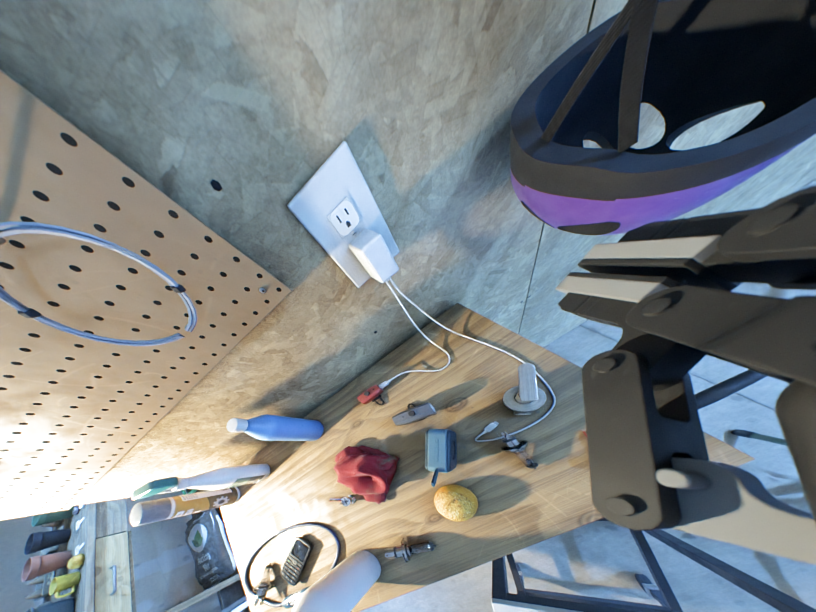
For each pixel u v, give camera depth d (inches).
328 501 19.65
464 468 15.39
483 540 13.94
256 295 10.51
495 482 14.38
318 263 11.24
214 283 9.34
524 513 13.35
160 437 16.72
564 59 8.10
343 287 13.02
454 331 17.69
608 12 8.32
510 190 12.61
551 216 9.82
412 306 17.06
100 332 8.99
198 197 7.61
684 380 2.30
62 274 7.23
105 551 41.39
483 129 9.62
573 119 9.62
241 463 26.87
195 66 5.73
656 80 8.29
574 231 10.50
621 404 2.13
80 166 5.80
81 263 7.21
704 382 34.11
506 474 14.22
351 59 6.68
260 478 22.97
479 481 14.80
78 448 13.33
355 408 20.73
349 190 9.17
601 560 34.53
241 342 13.05
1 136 5.06
